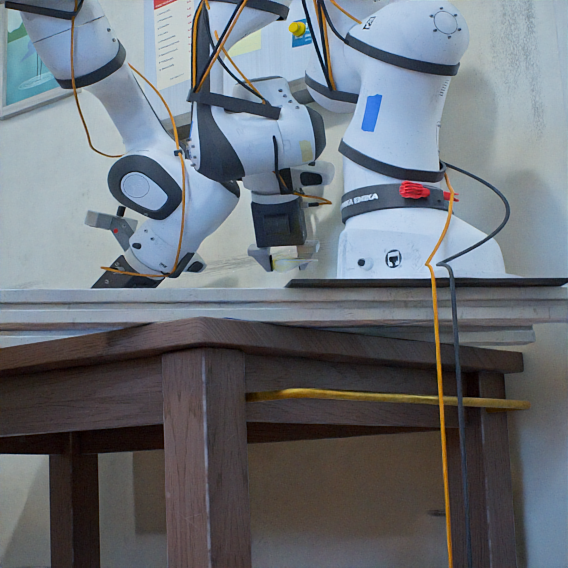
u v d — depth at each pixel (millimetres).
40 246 2441
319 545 1908
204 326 1262
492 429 1642
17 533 2381
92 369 1419
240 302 1331
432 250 1368
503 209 1772
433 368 1594
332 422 1442
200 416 1272
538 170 1742
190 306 1322
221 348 1302
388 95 1457
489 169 1795
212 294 1321
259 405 1358
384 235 1416
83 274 2346
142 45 2321
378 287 1350
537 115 1754
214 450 1270
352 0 1532
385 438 1854
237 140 1699
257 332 1315
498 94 1800
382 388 1519
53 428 1451
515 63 1788
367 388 1498
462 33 1442
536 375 1705
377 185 1450
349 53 1502
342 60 1516
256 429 1906
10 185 2530
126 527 2188
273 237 1892
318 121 1737
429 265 1290
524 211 1749
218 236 2129
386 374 1529
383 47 1446
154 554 2135
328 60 1530
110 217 1934
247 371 1353
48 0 1717
